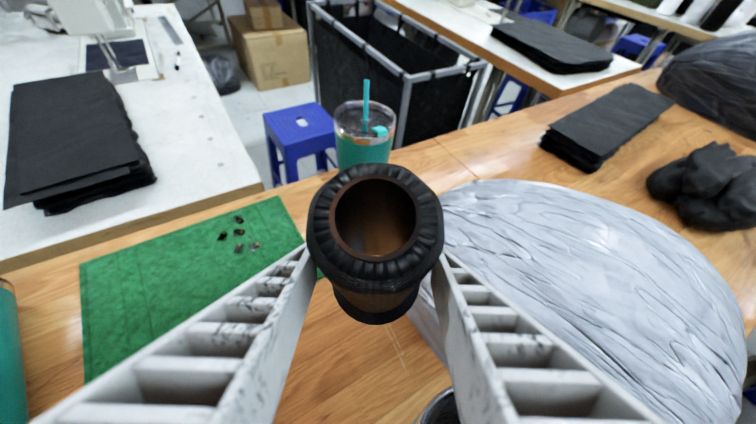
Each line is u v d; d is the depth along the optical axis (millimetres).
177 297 418
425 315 375
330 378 372
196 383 61
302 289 99
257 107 2129
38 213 495
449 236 370
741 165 612
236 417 53
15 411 294
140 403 62
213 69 2071
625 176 704
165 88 784
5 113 659
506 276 309
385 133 388
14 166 491
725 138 869
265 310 80
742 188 561
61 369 354
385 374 381
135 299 411
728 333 278
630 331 259
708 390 248
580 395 62
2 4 966
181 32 1031
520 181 444
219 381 60
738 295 508
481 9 1554
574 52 1106
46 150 516
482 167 679
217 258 464
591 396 62
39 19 952
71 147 525
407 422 349
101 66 822
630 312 265
